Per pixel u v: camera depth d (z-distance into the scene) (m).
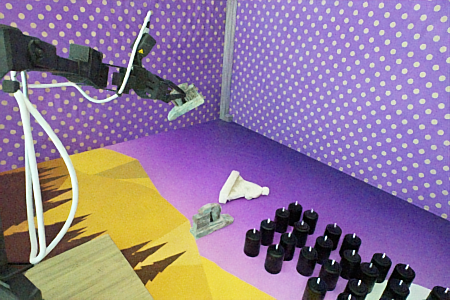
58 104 0.857
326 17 0.868
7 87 0.269
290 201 0.793
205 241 0.639
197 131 1.183
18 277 0.319
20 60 0.282
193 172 0.895
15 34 0.274
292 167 0.965
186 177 0.867
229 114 1.314
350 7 0.810
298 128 1.051
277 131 1.130
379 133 0.840
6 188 0.760
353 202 0.809
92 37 0.848
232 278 0.557
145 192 0.786
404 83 0.759
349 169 0.941
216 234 0.660
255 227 0.690
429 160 0.762
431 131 0.741
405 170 0.813
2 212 0.678
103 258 0.568
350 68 0.854
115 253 0.581
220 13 1.115
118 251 0.586
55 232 0.633
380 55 0.784
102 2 0.830
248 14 1.087
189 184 0.834
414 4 0.699
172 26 1.003
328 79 0.915
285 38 0.993
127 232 0.647
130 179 0.837
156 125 1.119
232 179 0.803
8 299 0.302
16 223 0.649
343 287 0.555
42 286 0.505
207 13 1.076
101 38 0.865
